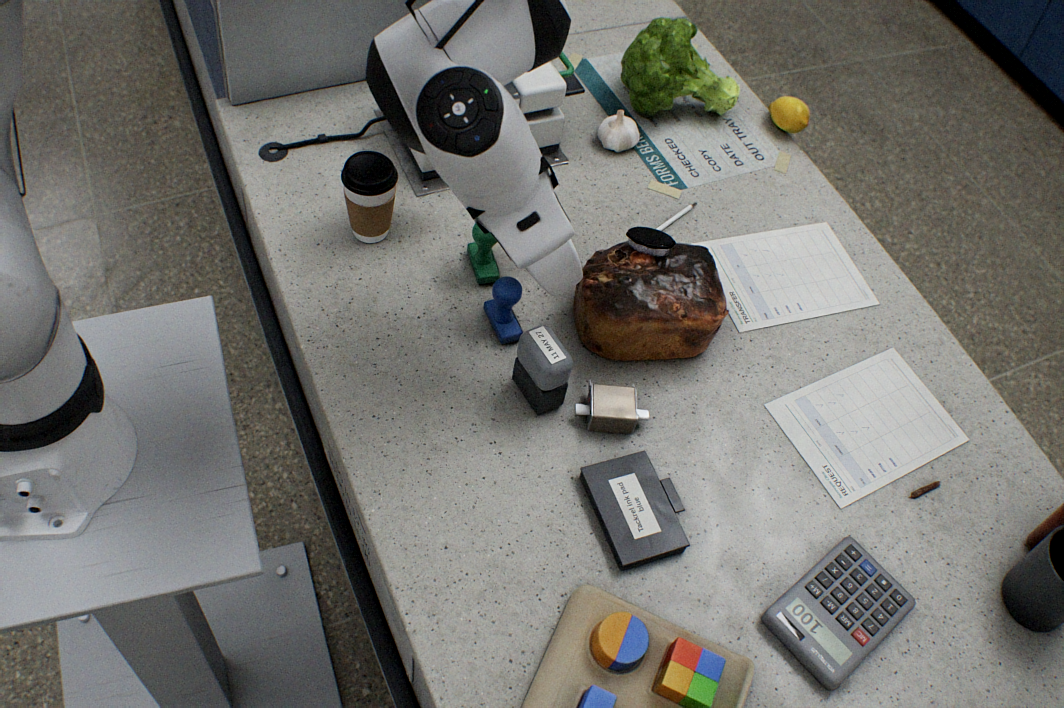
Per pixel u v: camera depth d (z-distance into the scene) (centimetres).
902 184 250.9
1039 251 242.1
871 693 89.6
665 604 93.2
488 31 77.8
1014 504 104.6
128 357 98.7
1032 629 94.8
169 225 213.1
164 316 102.4
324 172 123.6
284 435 184.3
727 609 93.5
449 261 116.7
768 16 292.5
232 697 152.1
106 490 88.1
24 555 84.3
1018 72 288.1
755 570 96.4
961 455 107.9
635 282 105.3
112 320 101.3
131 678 151.7
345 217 119.2
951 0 304.6
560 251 91.2
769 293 119.4
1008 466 107.7
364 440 100.5
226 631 158.6
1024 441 110.2
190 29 164.3
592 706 82.1
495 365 108.2
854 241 127.2
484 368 107.8
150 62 246.9
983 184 255.7
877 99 273.0
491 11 77.5
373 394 104.0
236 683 153.6
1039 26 268.2
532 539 95.9
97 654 153.2
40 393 75.4
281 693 153.6
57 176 218.6
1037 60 272.6
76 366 78.7
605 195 126.8
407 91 76.6
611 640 86.0
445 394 105.1
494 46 78.4
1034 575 91.5
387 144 128.1
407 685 113.2
